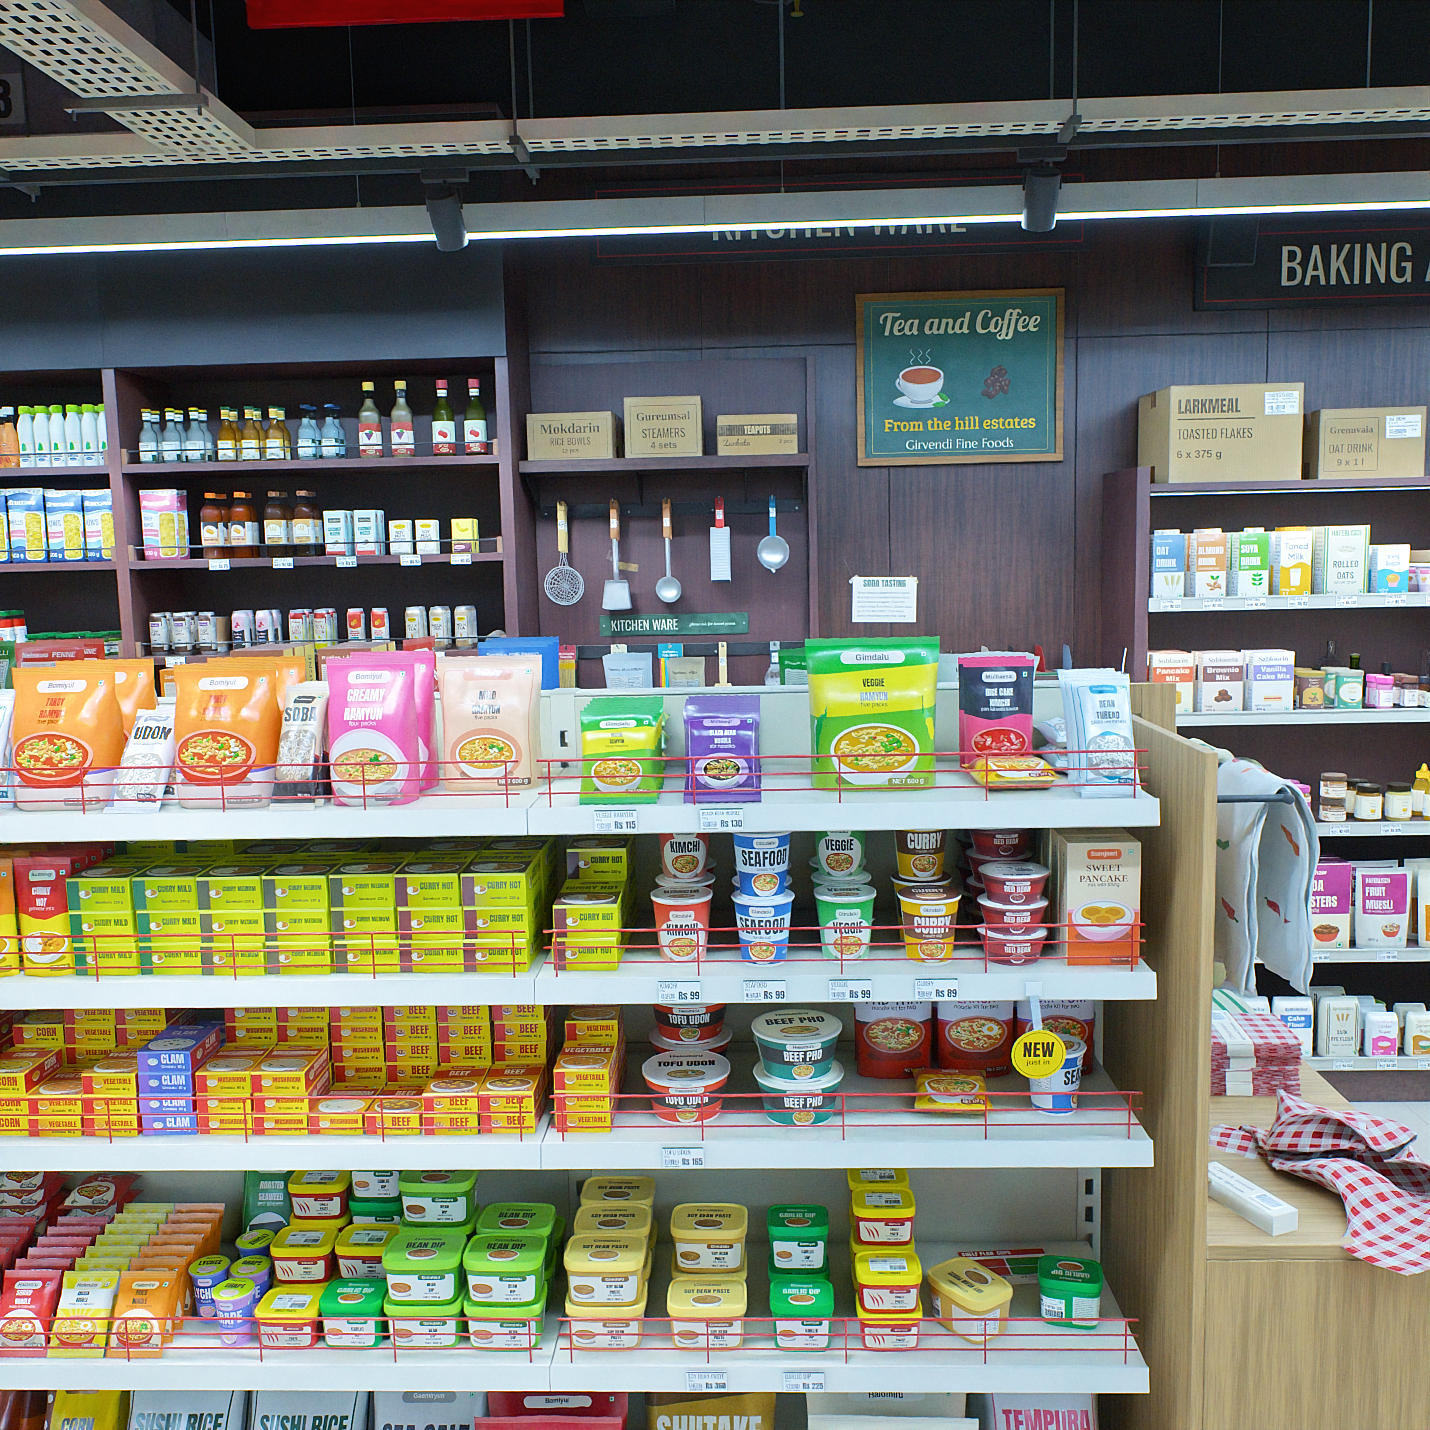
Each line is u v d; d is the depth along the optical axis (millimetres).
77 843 2122
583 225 3290
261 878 1954
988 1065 2147
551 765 2243
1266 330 4278
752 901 1927
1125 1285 2233
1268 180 3214
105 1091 1998
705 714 1927
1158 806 1844
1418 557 4136
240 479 4453
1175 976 1928
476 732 2024
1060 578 4400
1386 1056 4164
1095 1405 2127
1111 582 4273
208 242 3333
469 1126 1961
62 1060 2112
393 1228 2167
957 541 4398
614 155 3101
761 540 4402
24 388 4444
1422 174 3198
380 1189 2181
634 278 4336
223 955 1961
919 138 3070
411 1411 2122
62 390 4440
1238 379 4300
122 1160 1967
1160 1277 2030
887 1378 1962
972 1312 2007
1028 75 4212
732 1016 2284
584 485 4403
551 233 3318
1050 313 4287
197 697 1950
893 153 3089
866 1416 1997
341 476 4439
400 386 4072
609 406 4368
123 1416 2207
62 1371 2014
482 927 1944
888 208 3256
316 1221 2192
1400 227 4204
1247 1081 2348
